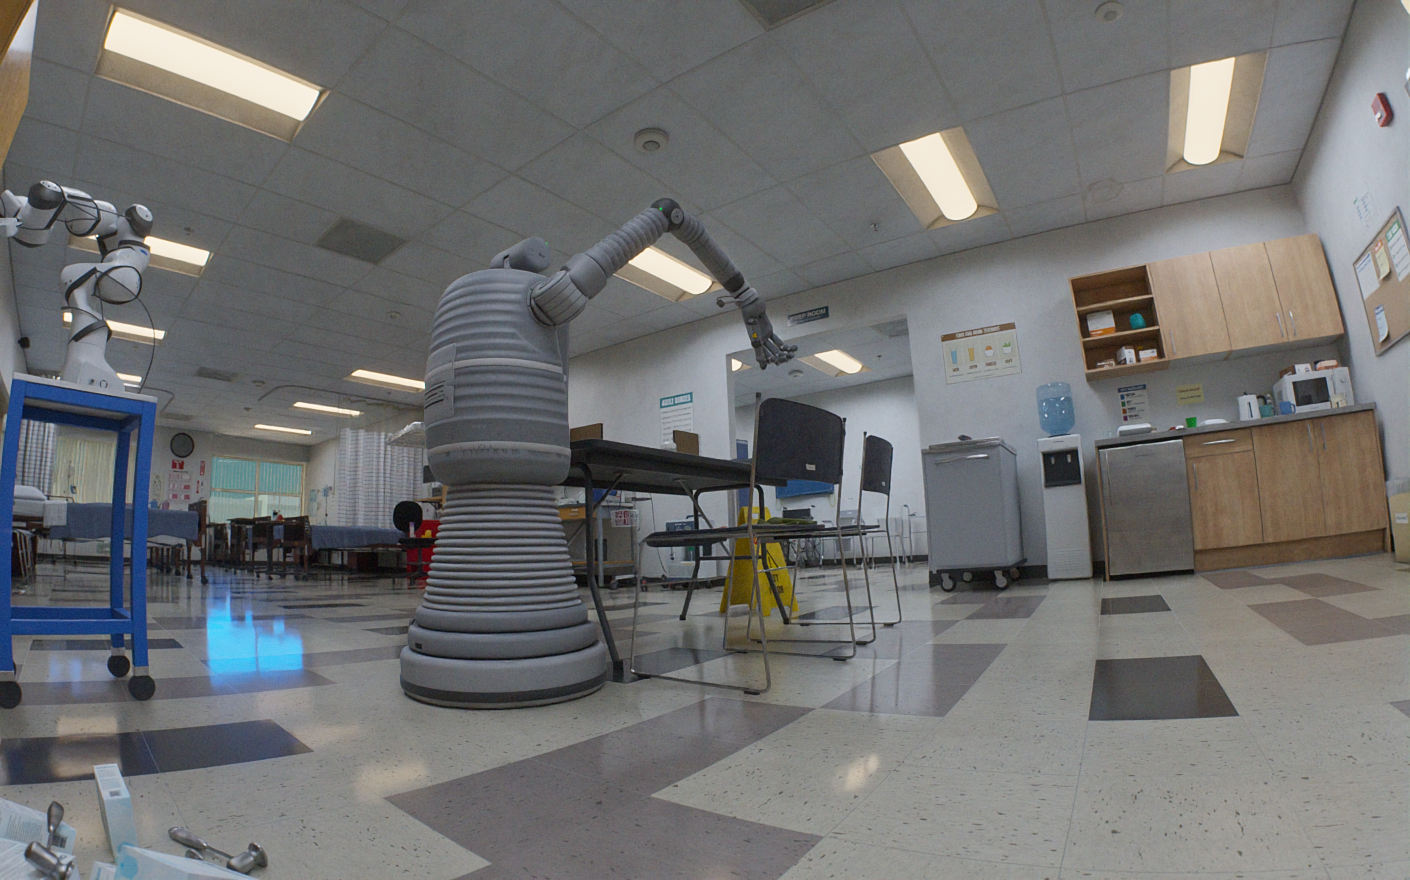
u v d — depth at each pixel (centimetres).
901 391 893.0
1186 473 324.6
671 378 654.1
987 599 329.6
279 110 271.2
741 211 425.3
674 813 83.9
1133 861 53.3
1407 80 150.3
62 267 368.3
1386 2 143.0
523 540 162.4
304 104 271.7
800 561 872.4
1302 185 309.6
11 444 94.6
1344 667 95.0
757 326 220.2
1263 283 321.2
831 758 104.5
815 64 277.9
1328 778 55.4
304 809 75.3
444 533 164.0
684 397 640.8
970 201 415.7
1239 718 86.7
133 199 311.1
